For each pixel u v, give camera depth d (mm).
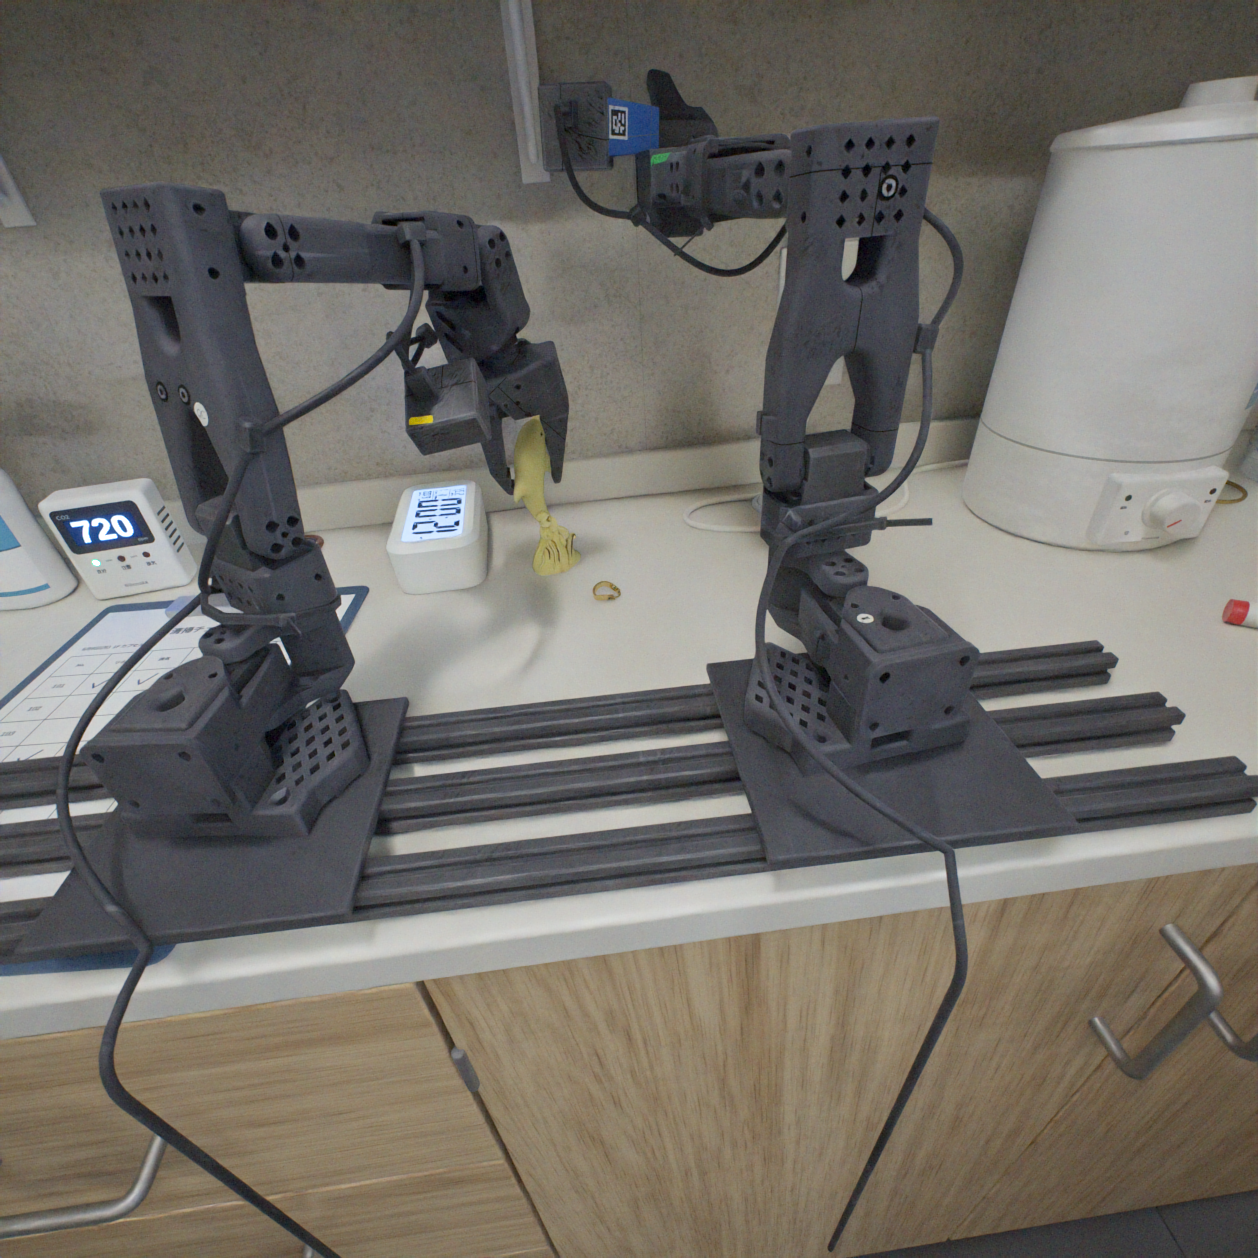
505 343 402
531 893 285
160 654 475
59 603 556
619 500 652
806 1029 378
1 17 428
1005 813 279
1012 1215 709
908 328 274
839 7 469
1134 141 385
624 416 623
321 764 308
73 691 445
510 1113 403
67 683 453
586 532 597
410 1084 366
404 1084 366
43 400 561
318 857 286
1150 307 413
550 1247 597
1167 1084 506
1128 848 295
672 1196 537
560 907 290
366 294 541
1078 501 490
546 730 358
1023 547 520
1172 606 441
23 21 430
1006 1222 726
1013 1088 474
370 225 291
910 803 287
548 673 429
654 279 558
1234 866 321
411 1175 451
